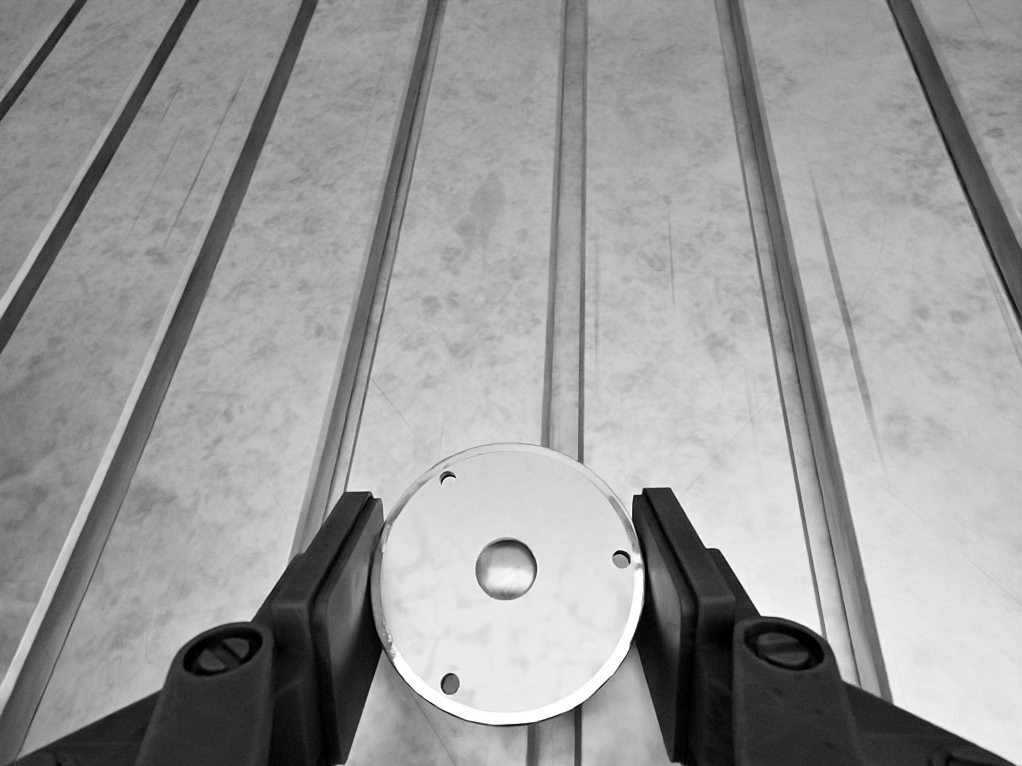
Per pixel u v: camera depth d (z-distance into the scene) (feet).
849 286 0.553
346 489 0.510
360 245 0.649
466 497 0.385
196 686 0.242
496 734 0.409
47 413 0.585
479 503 0.383
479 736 0.409
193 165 0.748
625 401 0.521
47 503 0.536
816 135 0.653
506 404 0.533
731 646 0.282
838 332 0.531
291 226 0.676
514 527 0.374
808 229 0.591
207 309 0.628
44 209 0.737
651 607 0.348
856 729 0.216
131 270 0.669
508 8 0.841
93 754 0.235
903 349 0.516
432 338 0.578
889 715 0.245
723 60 0.733
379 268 0.683
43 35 0.944
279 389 0.568
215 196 0.715
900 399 0.494
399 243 0.644
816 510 0.497
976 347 0.510
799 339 0.552
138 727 0.247
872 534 0.445
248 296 0.631
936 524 0.444
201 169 0.742
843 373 0.511
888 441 0.478
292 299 0.622
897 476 0.464
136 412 0.586
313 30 0.869
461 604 0.354
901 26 0.776
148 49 0.891
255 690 0.239
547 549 0.366
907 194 0.599
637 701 0.409
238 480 0.526
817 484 0.507
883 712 0.246
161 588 0.486
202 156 0.755
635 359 0.541
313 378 0.570
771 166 0.644
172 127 0.791
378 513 0.392
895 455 0.472
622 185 0.649
